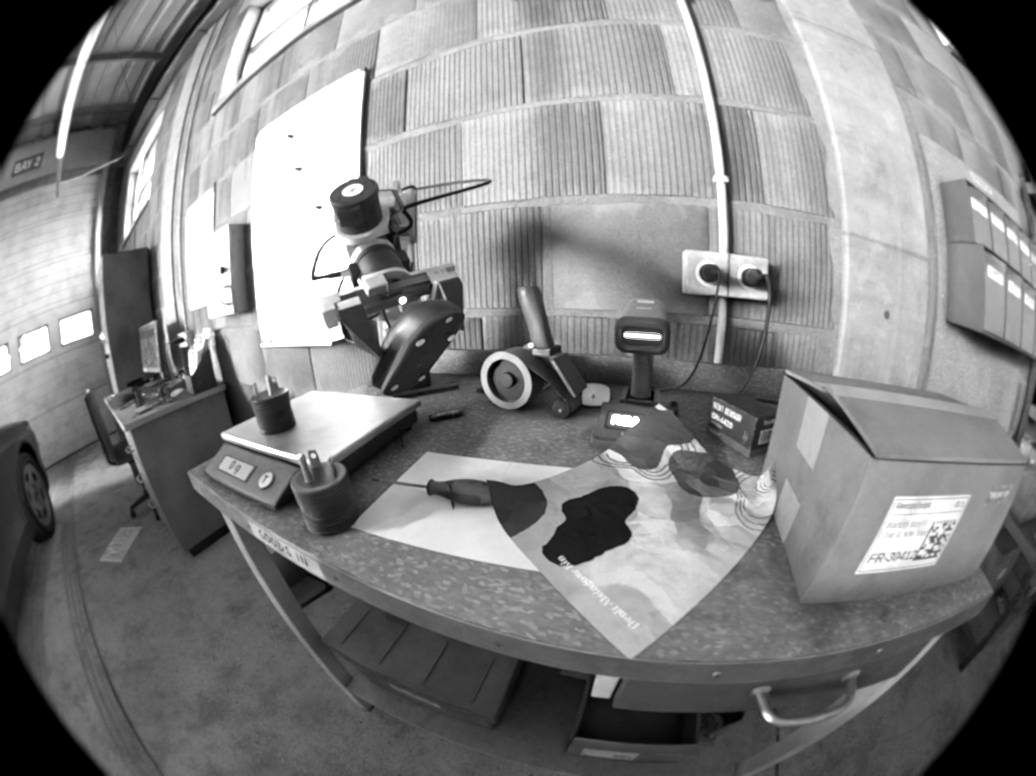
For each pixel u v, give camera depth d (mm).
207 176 1035
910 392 199
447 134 681
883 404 165
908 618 100
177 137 1054
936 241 313
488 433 507
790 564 210
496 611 216
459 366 821
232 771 275
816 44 258
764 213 523
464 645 568
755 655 145
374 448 431
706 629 178
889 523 127
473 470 408
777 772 294
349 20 596
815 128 392
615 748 370
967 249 215
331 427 429
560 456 434
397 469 411
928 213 308
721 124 484
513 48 549
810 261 514
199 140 1001
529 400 591
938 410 137
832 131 365
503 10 502
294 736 498
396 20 572
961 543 86
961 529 88
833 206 446
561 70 546
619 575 241
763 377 593
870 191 375
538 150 636
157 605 743
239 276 1045
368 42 623
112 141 1255
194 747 274
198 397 1179
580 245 683
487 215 726
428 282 373
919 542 114
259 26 774
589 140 595
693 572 231
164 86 978
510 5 490
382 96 686
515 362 562
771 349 608
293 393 1169
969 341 316
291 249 934
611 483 367
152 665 468
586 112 571
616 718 522
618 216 636
